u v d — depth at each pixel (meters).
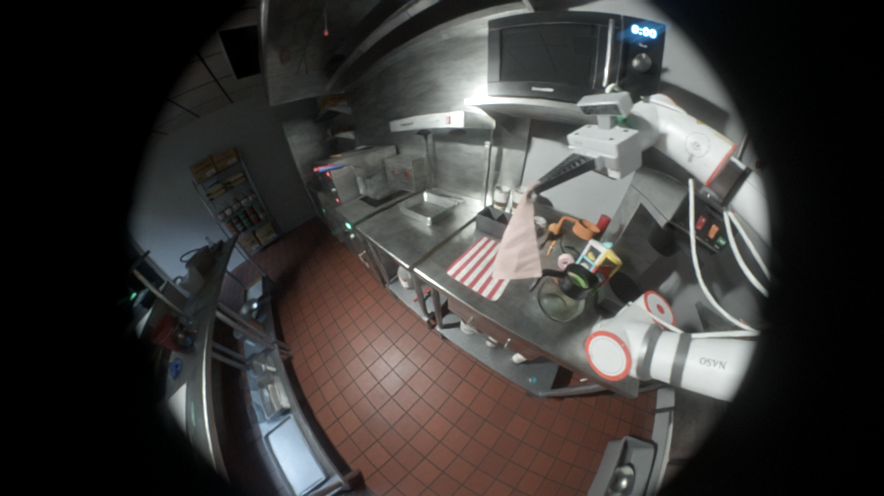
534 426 0.666
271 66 0.443
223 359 0.416
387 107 1.125
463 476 0.461
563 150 0.635
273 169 1.904
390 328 1.289
